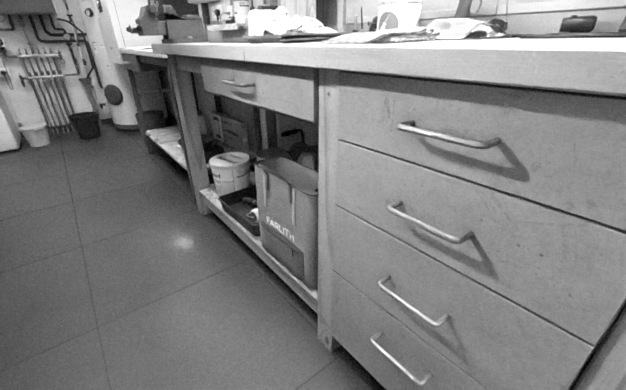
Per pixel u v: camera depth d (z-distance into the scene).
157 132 2.585
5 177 2.362
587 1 0.685
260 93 0.847
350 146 0.627
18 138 3.078
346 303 0.811
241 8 1.276
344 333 0.865
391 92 0.512
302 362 0.965
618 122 0.310
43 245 1.557
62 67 3.340
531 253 0.412
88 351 1.019
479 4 0.793
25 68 3.129
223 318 1.124
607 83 0.280
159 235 1.610
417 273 0.583
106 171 2.417
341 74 0.589
